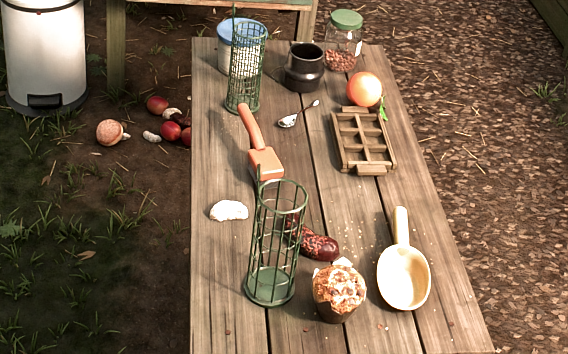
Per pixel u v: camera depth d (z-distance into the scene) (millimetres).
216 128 1632
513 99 3281
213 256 1339
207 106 1691
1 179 2438
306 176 1549
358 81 1724
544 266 2486
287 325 1243
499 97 3280
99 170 2540
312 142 1643
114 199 2441
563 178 2884
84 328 2037
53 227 2308
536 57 3617
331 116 1693
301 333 1235
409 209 1515
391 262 1371
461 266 1409
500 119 3142
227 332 1213
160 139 2703
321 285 1230
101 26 3264
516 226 2624
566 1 3713
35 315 2047
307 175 1552
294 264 1282
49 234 2283
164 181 2543
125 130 2728
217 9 3534
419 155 1662
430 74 3349
